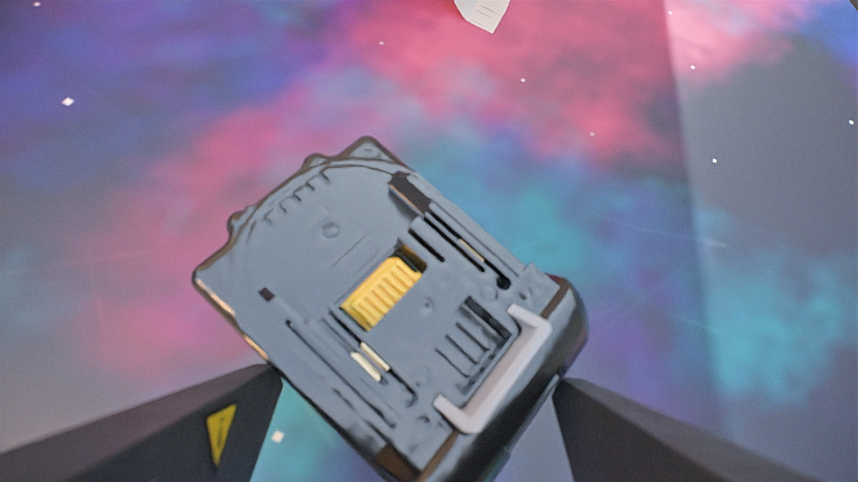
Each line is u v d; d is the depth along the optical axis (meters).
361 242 0.117
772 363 0.201
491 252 0.111
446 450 0.090
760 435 0.186
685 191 0.230
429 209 0.113
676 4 0.289
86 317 0.156
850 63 0.300
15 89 0.184
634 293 0.201
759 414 0.190
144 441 0.056
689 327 0.200
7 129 0.177
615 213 0.216
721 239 0.222
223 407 0.078
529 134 0.225
